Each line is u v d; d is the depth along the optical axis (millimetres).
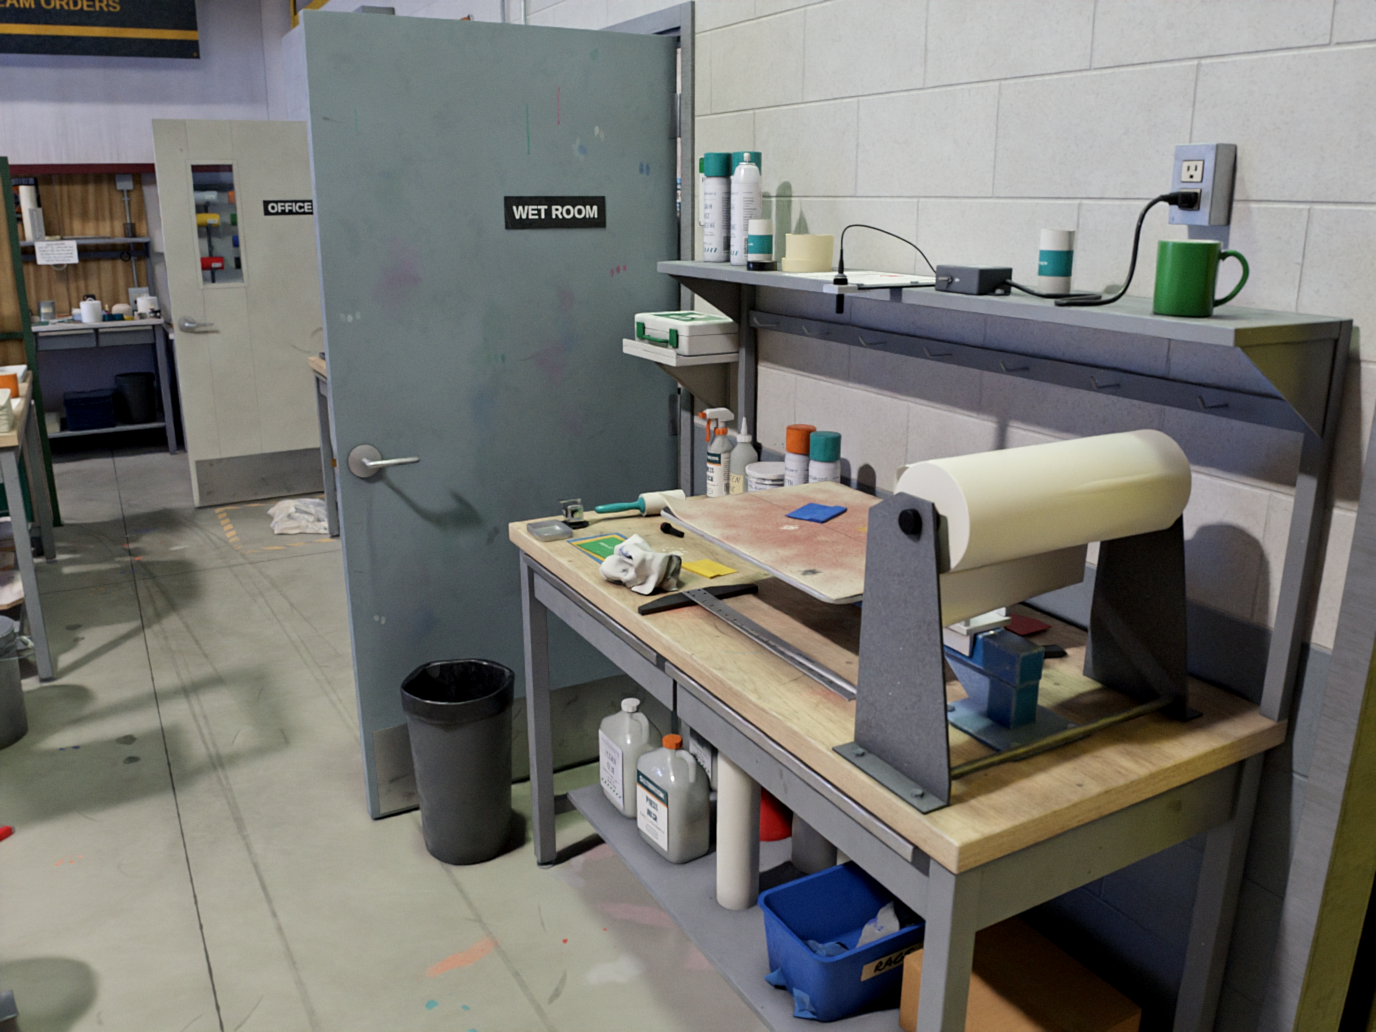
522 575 2536
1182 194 1530
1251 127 1505
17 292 5238
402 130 2540
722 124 2712
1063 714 1583
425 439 2751
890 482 2325
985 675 1580
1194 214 1554
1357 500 1446
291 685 3761
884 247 2238
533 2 3633
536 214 2753
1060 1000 1774
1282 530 1550
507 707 2667
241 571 4914
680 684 1913
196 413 5787
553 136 2728
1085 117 1753
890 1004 1984
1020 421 1974
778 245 2571
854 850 1505
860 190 2280
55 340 6666
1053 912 2060
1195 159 1539
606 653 2189
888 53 2144
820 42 2327
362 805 3015
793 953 1956
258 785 3112
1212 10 1529
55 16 6706
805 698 1637
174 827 2893
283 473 6095
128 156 7281
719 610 1951
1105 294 1721
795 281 2067
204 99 7424
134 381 7051
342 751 3312
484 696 2852
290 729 3446
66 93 7010
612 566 2100
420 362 2697
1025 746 1414
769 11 2472
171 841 2829
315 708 3591
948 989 1350
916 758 1381
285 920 2521
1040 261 1677
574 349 2898
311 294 5942
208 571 4912
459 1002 2266
